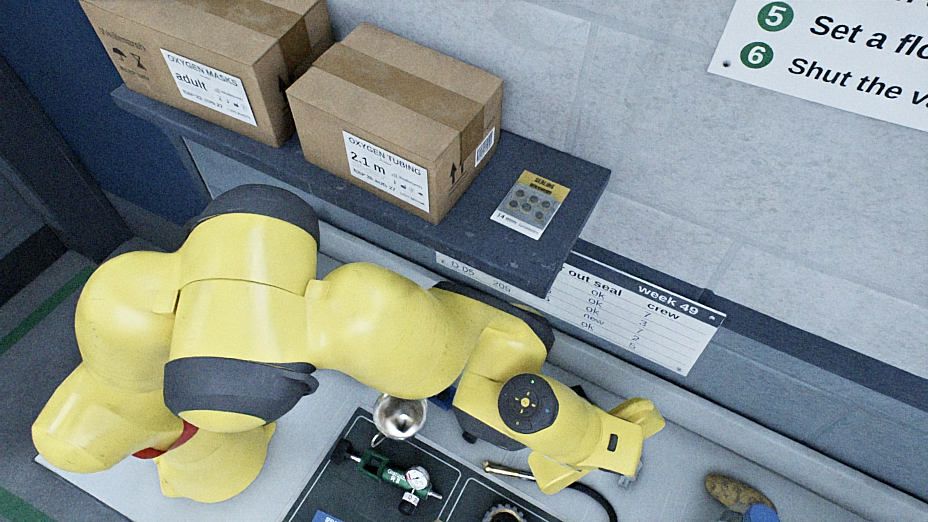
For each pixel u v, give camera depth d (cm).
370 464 108.3
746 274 82.4
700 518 103.8
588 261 95.2
